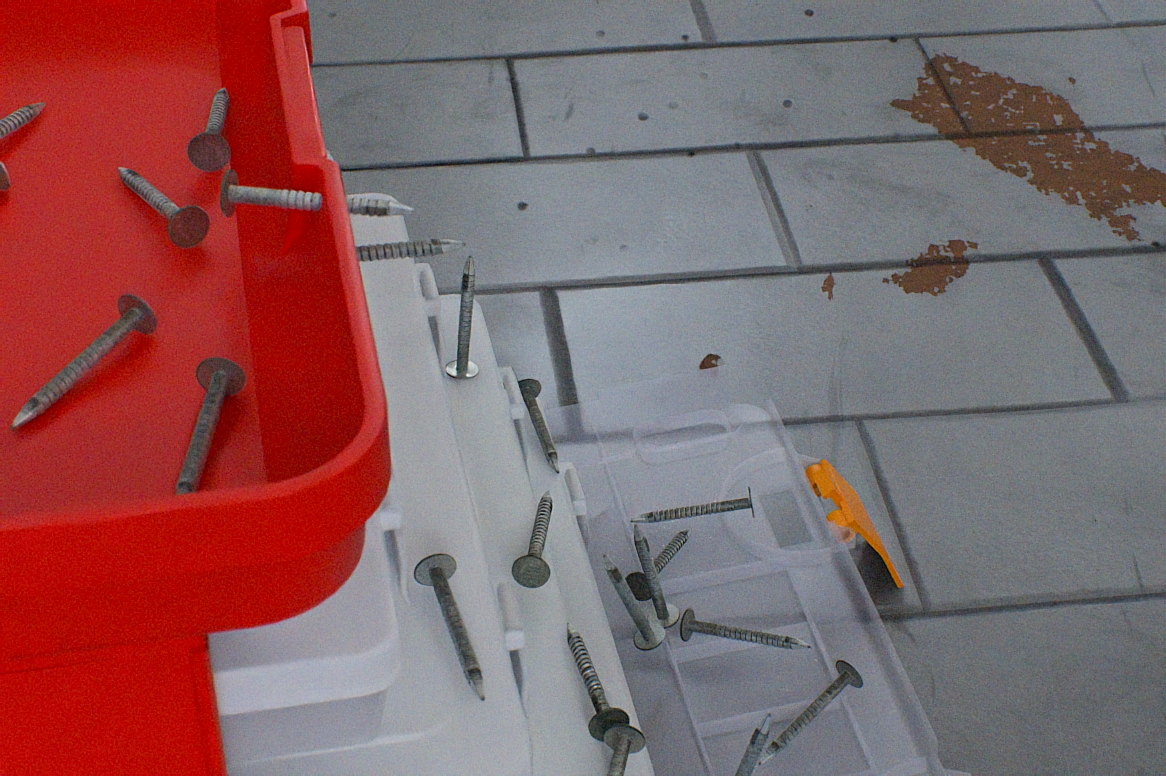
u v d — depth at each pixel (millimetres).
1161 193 829
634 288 768
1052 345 738
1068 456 684
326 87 902
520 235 800
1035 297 764
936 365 728
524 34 947
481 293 764
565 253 789
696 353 733
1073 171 843
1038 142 864
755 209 817
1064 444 690
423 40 942
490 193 827
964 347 737
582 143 862
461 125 873
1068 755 571
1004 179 838
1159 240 799
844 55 931
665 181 835
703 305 759
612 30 951
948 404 708
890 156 853
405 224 806
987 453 685
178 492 357
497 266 781
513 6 972
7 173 443
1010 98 897
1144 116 884
